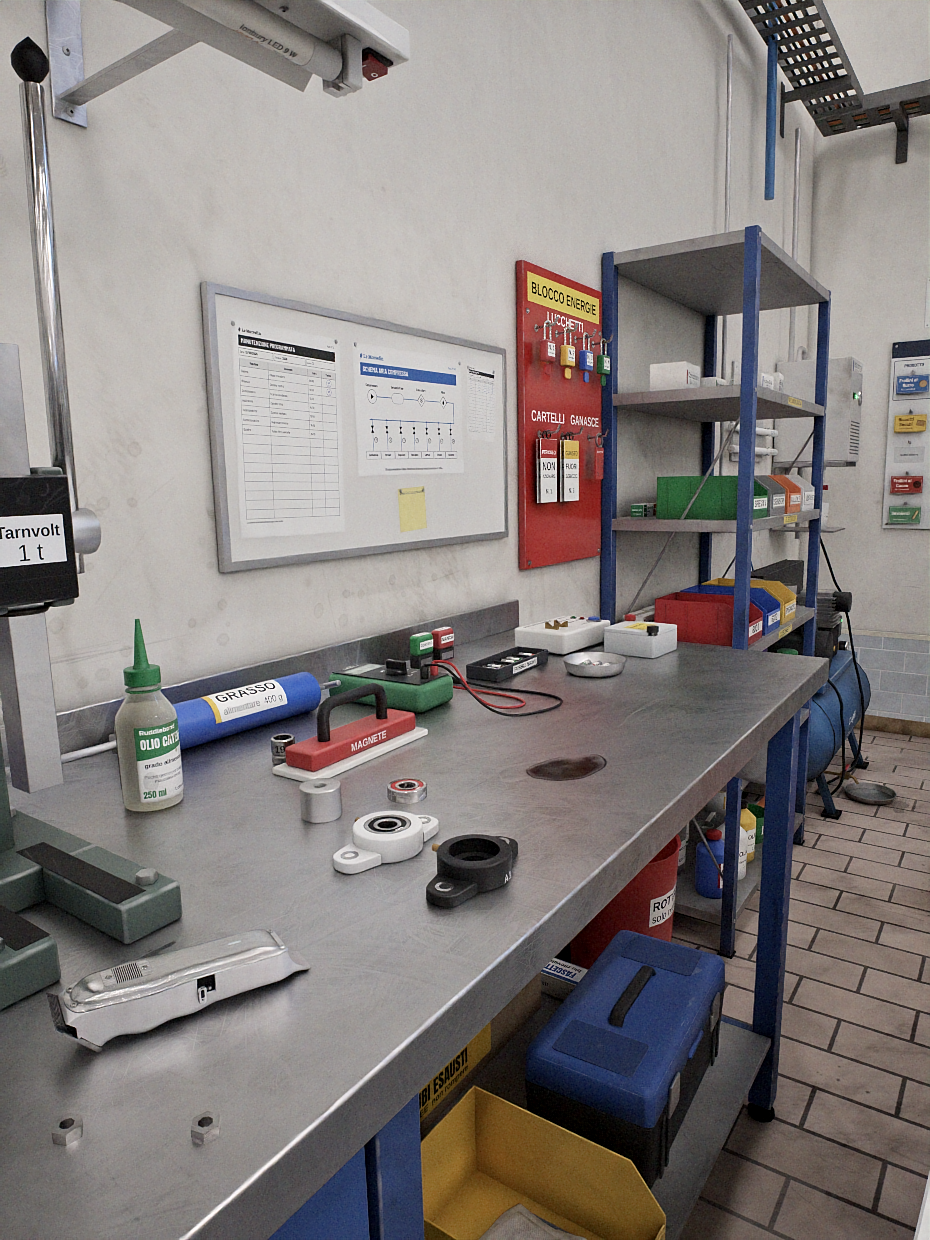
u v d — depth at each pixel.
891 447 3.613
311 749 0.863
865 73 3.449
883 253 3.522
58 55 0.862
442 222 1.444
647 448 2.286
